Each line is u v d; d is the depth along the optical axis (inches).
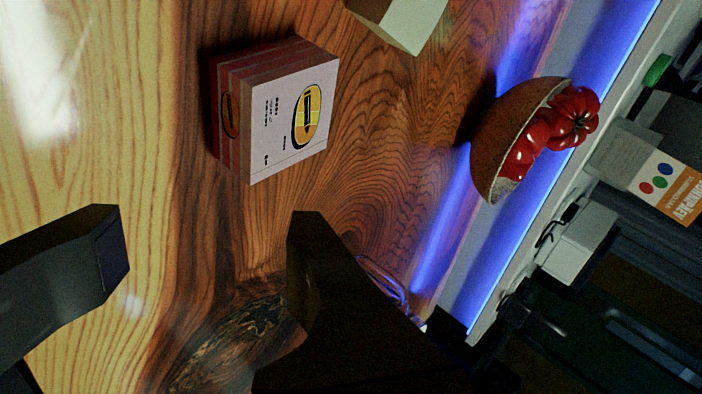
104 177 11.35
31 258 4.96
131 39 10.02
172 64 11.08
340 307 4.41
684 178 34.07
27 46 8.65
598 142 37.64
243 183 15.45
